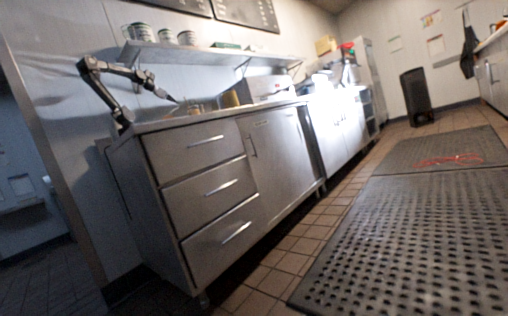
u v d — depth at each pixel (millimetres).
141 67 1597
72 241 3461
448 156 1867
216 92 2075
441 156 1951
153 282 1408
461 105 3908
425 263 858
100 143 1325
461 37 3673
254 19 2615
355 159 2808
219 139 1103
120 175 1136
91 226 1264
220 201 1055
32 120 1145
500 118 2523
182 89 1817
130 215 1159
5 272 2894
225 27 2283
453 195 1261
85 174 1277
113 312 1226
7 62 1108
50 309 1496
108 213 1332
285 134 1608
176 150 929
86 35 1377
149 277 1435
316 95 1935
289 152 1613
